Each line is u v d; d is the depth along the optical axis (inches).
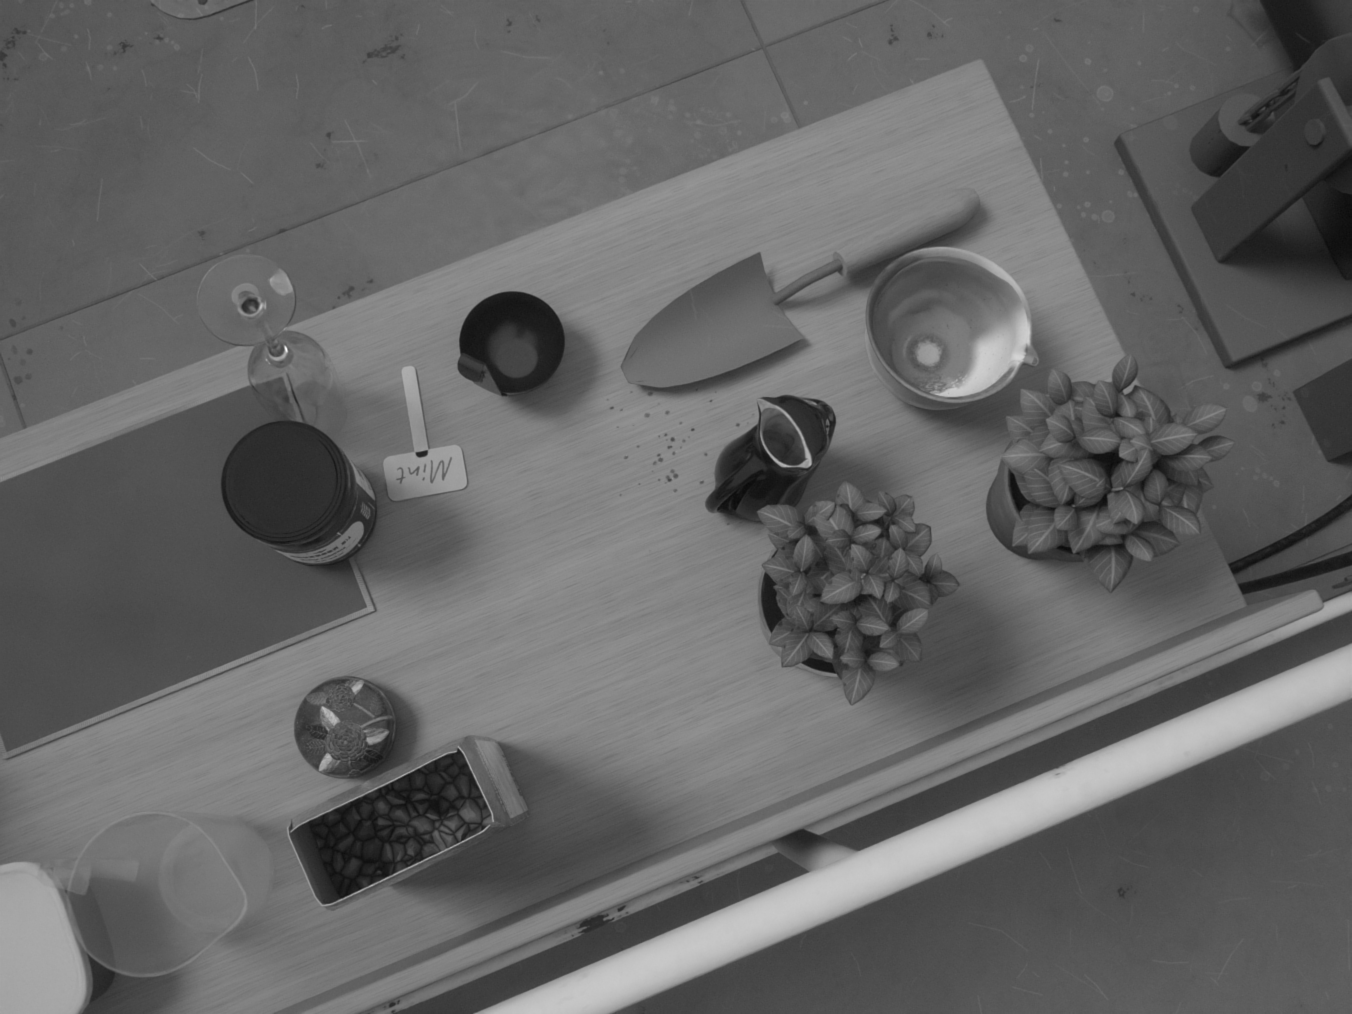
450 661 35.07
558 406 36.10
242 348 36.34
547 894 34.18
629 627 35.21
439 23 73.45
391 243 71.56
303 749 33.56
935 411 36.08
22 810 34.50
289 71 73.03
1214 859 66.83
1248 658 68.33
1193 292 70.39
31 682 34.88
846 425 36.02
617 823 34.45
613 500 35.71
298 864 34.29
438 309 36.50
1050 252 36.75
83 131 72.50
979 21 73.47
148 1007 33.77
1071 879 66.68
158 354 70.64
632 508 35.68
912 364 35.81
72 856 34.32
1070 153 72.33
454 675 35.02
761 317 36.32
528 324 36.09
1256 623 31.66
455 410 36.08
